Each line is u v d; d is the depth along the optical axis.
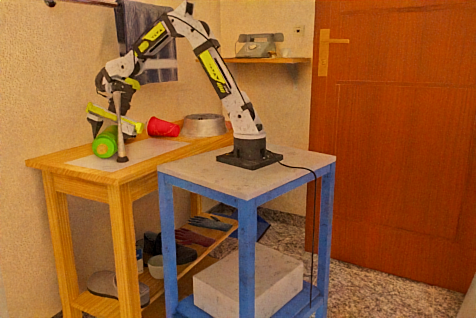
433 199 1.501
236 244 1.939
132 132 1.118
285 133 2.043
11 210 1.138
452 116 1.402
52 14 1.185
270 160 1.022
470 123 1.378
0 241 1.119
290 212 2.141
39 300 1.259
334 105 1.611
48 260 1.273
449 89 1.388
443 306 1.461
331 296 1.525
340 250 1.757
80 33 1.284
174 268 1.103
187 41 1.826
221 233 1.720
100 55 1.370
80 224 1.376
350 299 1.506
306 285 1.238
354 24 1.503
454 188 1.454
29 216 1.193
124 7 1.313
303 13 1.851
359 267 1.729
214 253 1.854
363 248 1.697
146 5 1.419
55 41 1.205
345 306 1.465
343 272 1.690
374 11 1.451
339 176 1.677
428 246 1.552
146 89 1.606
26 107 1.144
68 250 1.232
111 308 1.222
